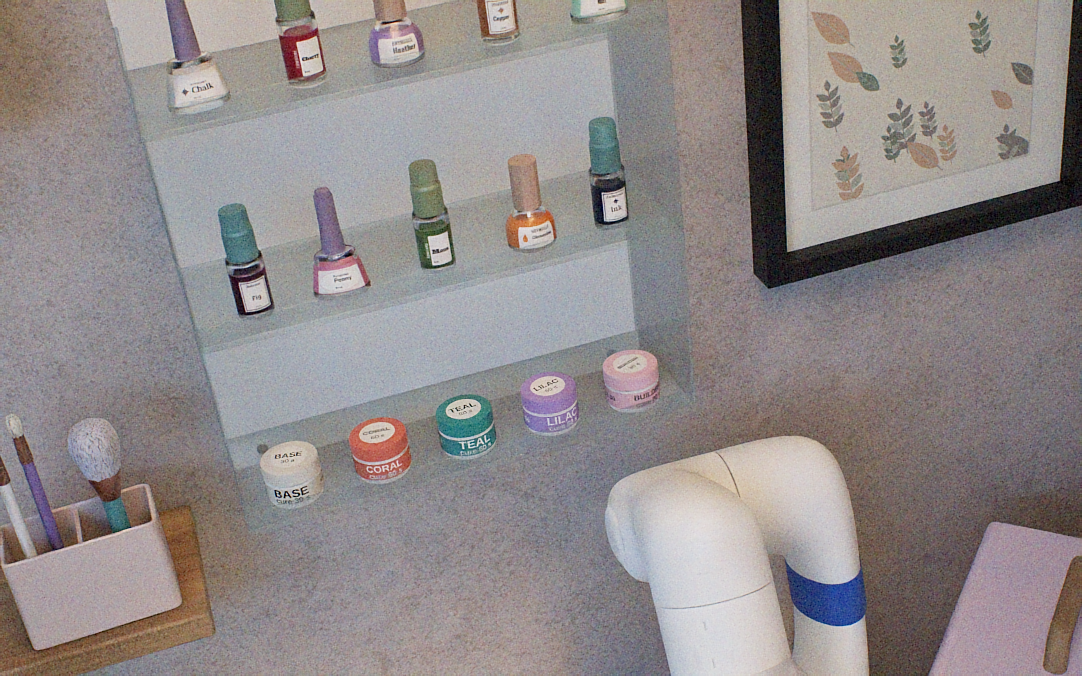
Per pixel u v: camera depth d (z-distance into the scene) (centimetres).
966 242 129.7
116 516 103.5
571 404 110.3
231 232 96.5
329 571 125.0
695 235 120.6
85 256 105.5
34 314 106.3
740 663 94.2
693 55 113.0
